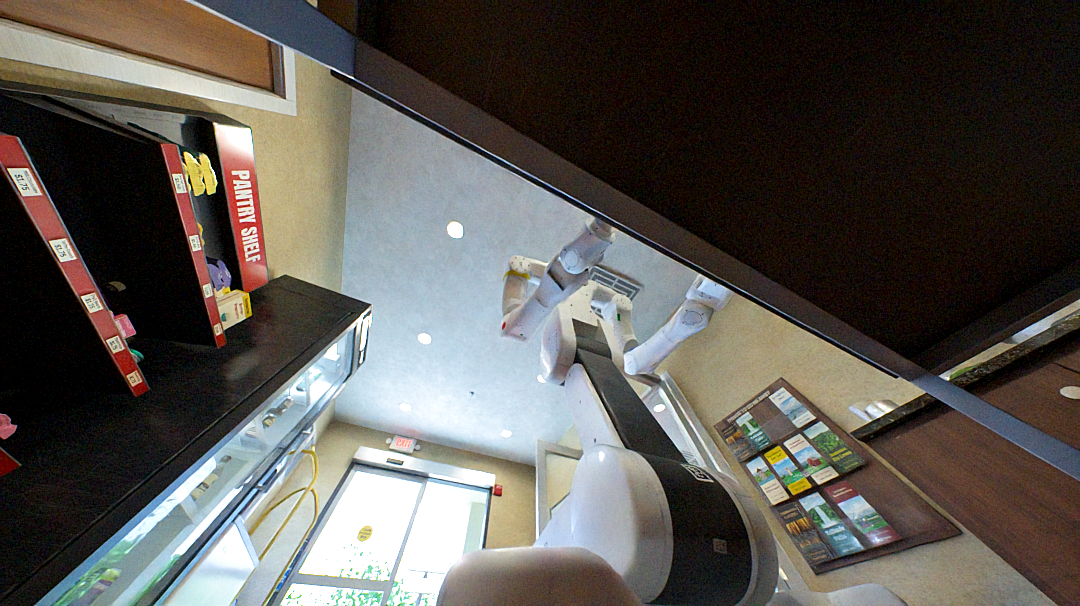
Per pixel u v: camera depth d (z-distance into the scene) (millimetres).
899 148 370
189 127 943
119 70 773
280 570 2397
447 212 2102
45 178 700
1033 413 678
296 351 1297
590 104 338
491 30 300
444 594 174
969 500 714
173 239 852
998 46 313
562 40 305
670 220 386
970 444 741
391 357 2959
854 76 327
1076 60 321
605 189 360
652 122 350
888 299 511
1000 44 313
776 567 282
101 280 874
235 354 1163
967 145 370
